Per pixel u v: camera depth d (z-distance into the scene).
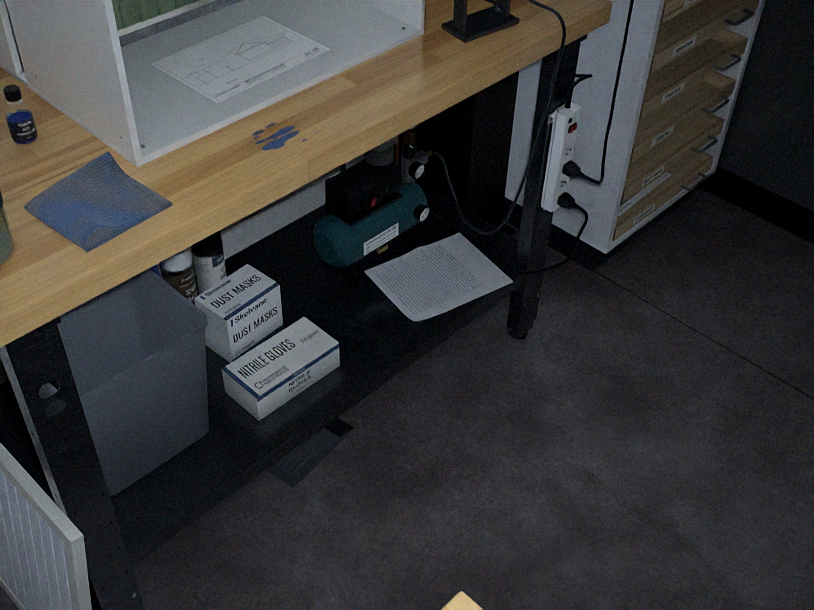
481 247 2.355
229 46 1.697
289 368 1.948
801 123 2.645
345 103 1.594
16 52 1.587
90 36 1.343
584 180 2.511
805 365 2.442
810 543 2.056
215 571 1.968
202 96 1.575
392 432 2.246
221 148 1.488
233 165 1.456
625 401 2.337
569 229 2.638
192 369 1.752
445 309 2.189
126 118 1.388
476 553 2.016
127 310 1.878
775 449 2.241
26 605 1.847
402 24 1.776
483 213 2.667
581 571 1.991
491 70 1.710
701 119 2.775
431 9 1.850
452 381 2.369
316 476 2.149
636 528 2.072
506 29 1.799
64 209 1.329
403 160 2.221
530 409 2.310
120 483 1.783
